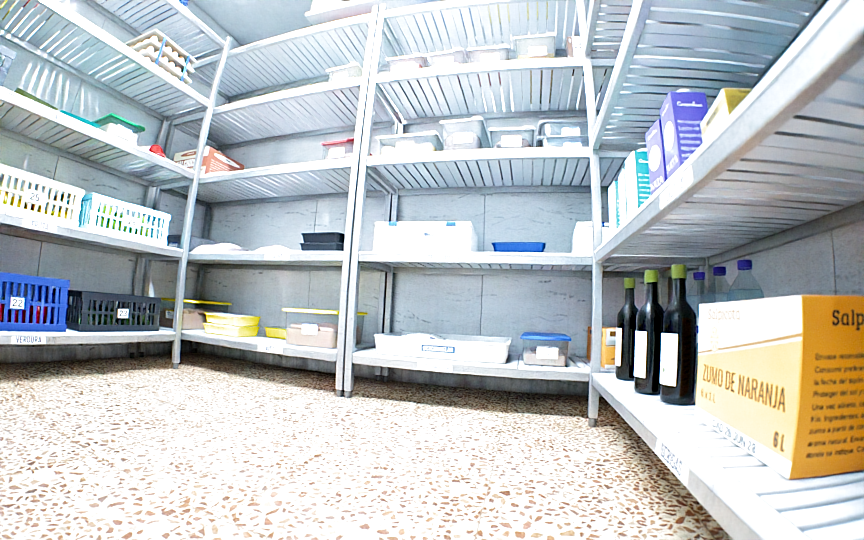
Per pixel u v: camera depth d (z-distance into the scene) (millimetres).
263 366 1876
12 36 846
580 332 1608
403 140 1524
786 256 716
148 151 1347
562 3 1414
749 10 521
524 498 647
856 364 285
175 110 1700
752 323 417
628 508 586
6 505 315
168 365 1587
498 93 1595
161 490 524
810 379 302
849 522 188
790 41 558
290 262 1820
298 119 1883
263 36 2236
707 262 1069
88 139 1163
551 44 1433
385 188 1788
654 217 597
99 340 1159
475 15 1545
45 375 1002
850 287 502
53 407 747
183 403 1046
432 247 1412
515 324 1680
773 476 311
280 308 1982
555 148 1288
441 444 938
